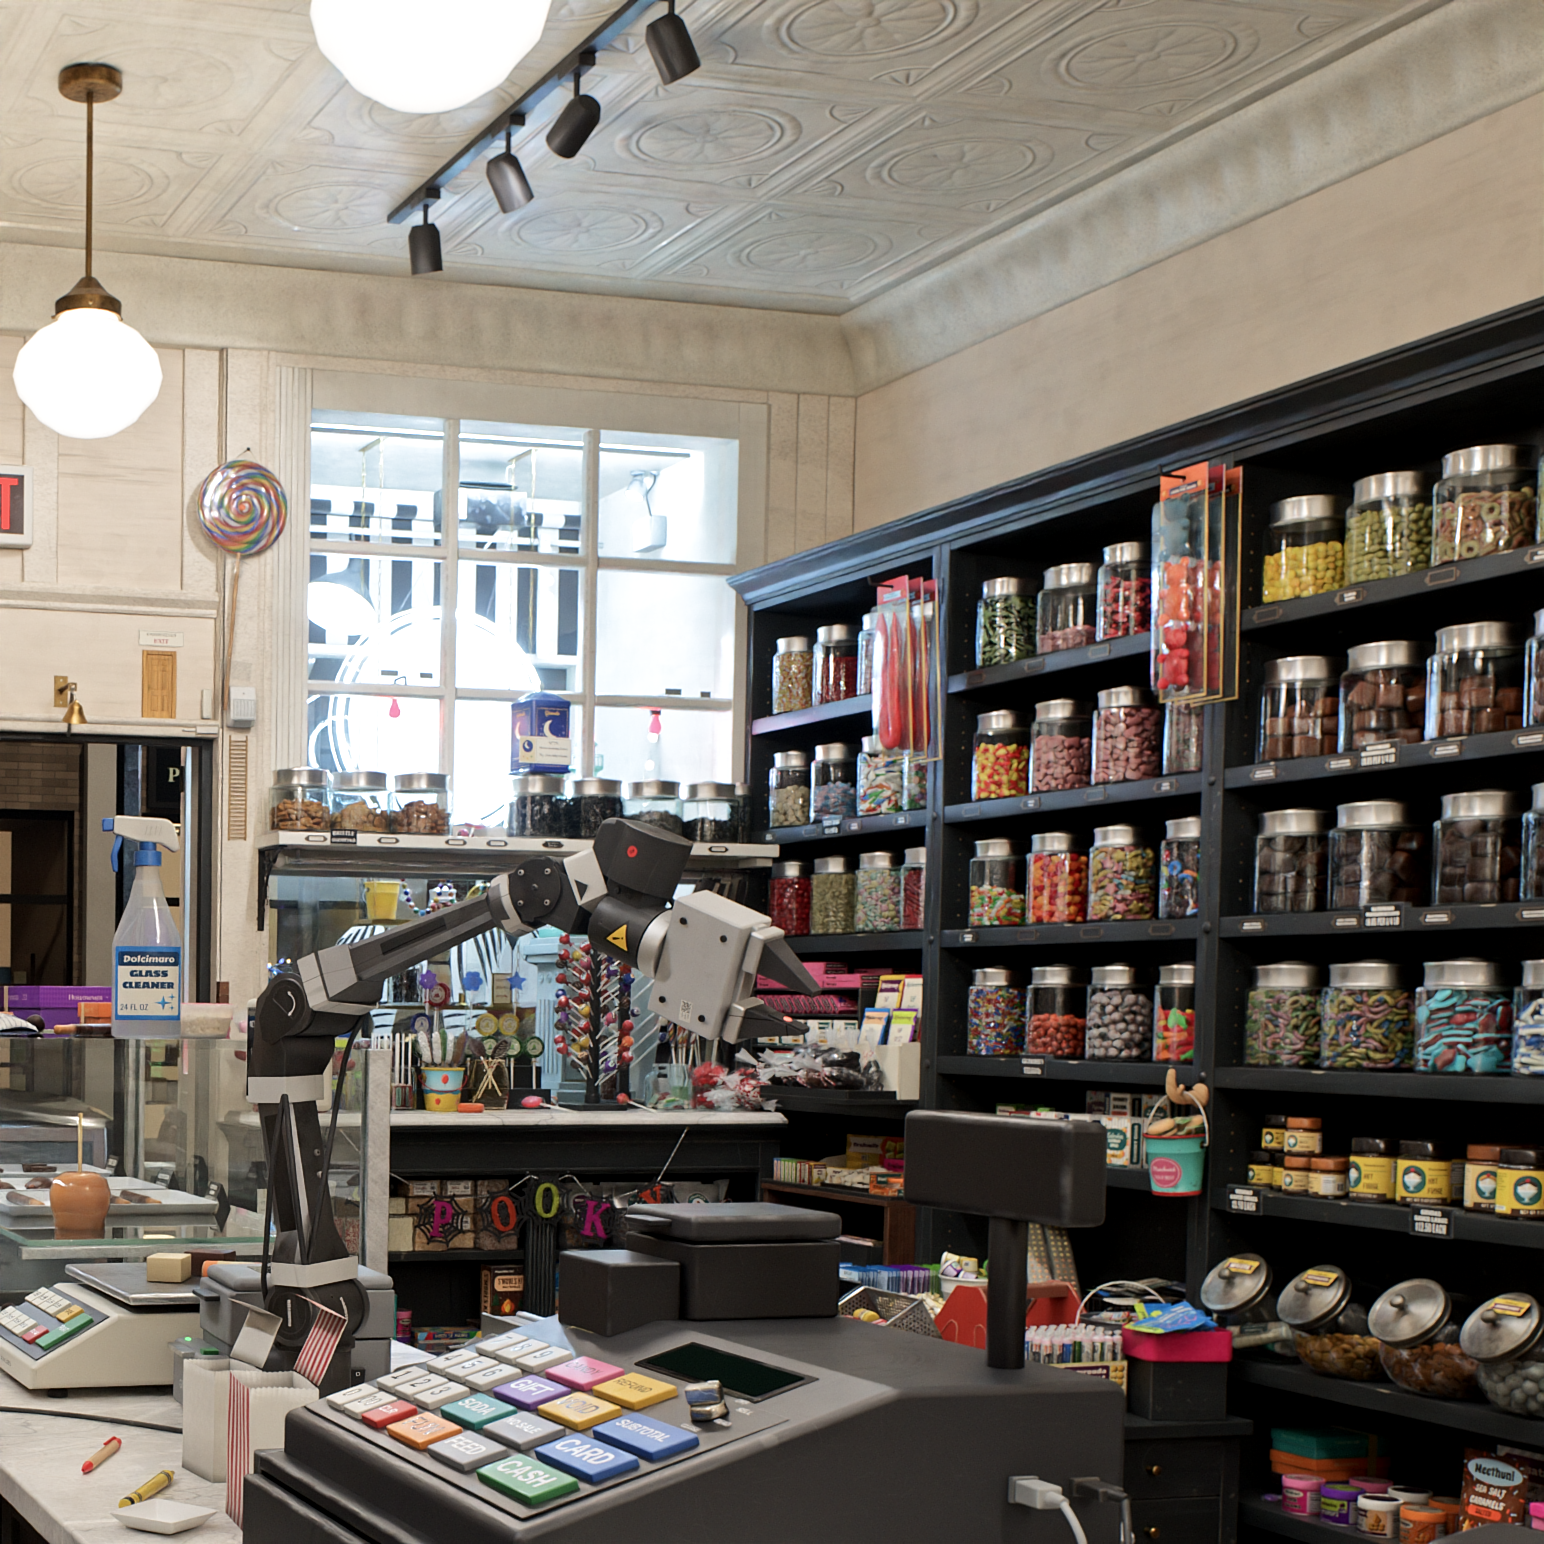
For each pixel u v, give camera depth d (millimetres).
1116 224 5281
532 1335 1627
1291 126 4737
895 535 5606
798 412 6375
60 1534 1892
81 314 4622
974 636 5493
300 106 4802
